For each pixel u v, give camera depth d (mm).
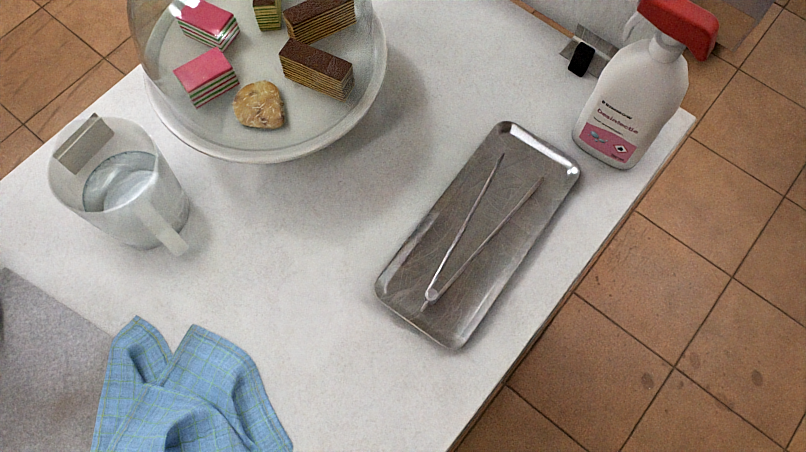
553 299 737
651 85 654
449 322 723
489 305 720
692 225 1746
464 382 700
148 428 661
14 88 1913
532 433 1532
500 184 792
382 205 783
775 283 1682
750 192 1786
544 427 1538
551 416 1548
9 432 675
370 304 734
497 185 791
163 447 627
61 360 705
